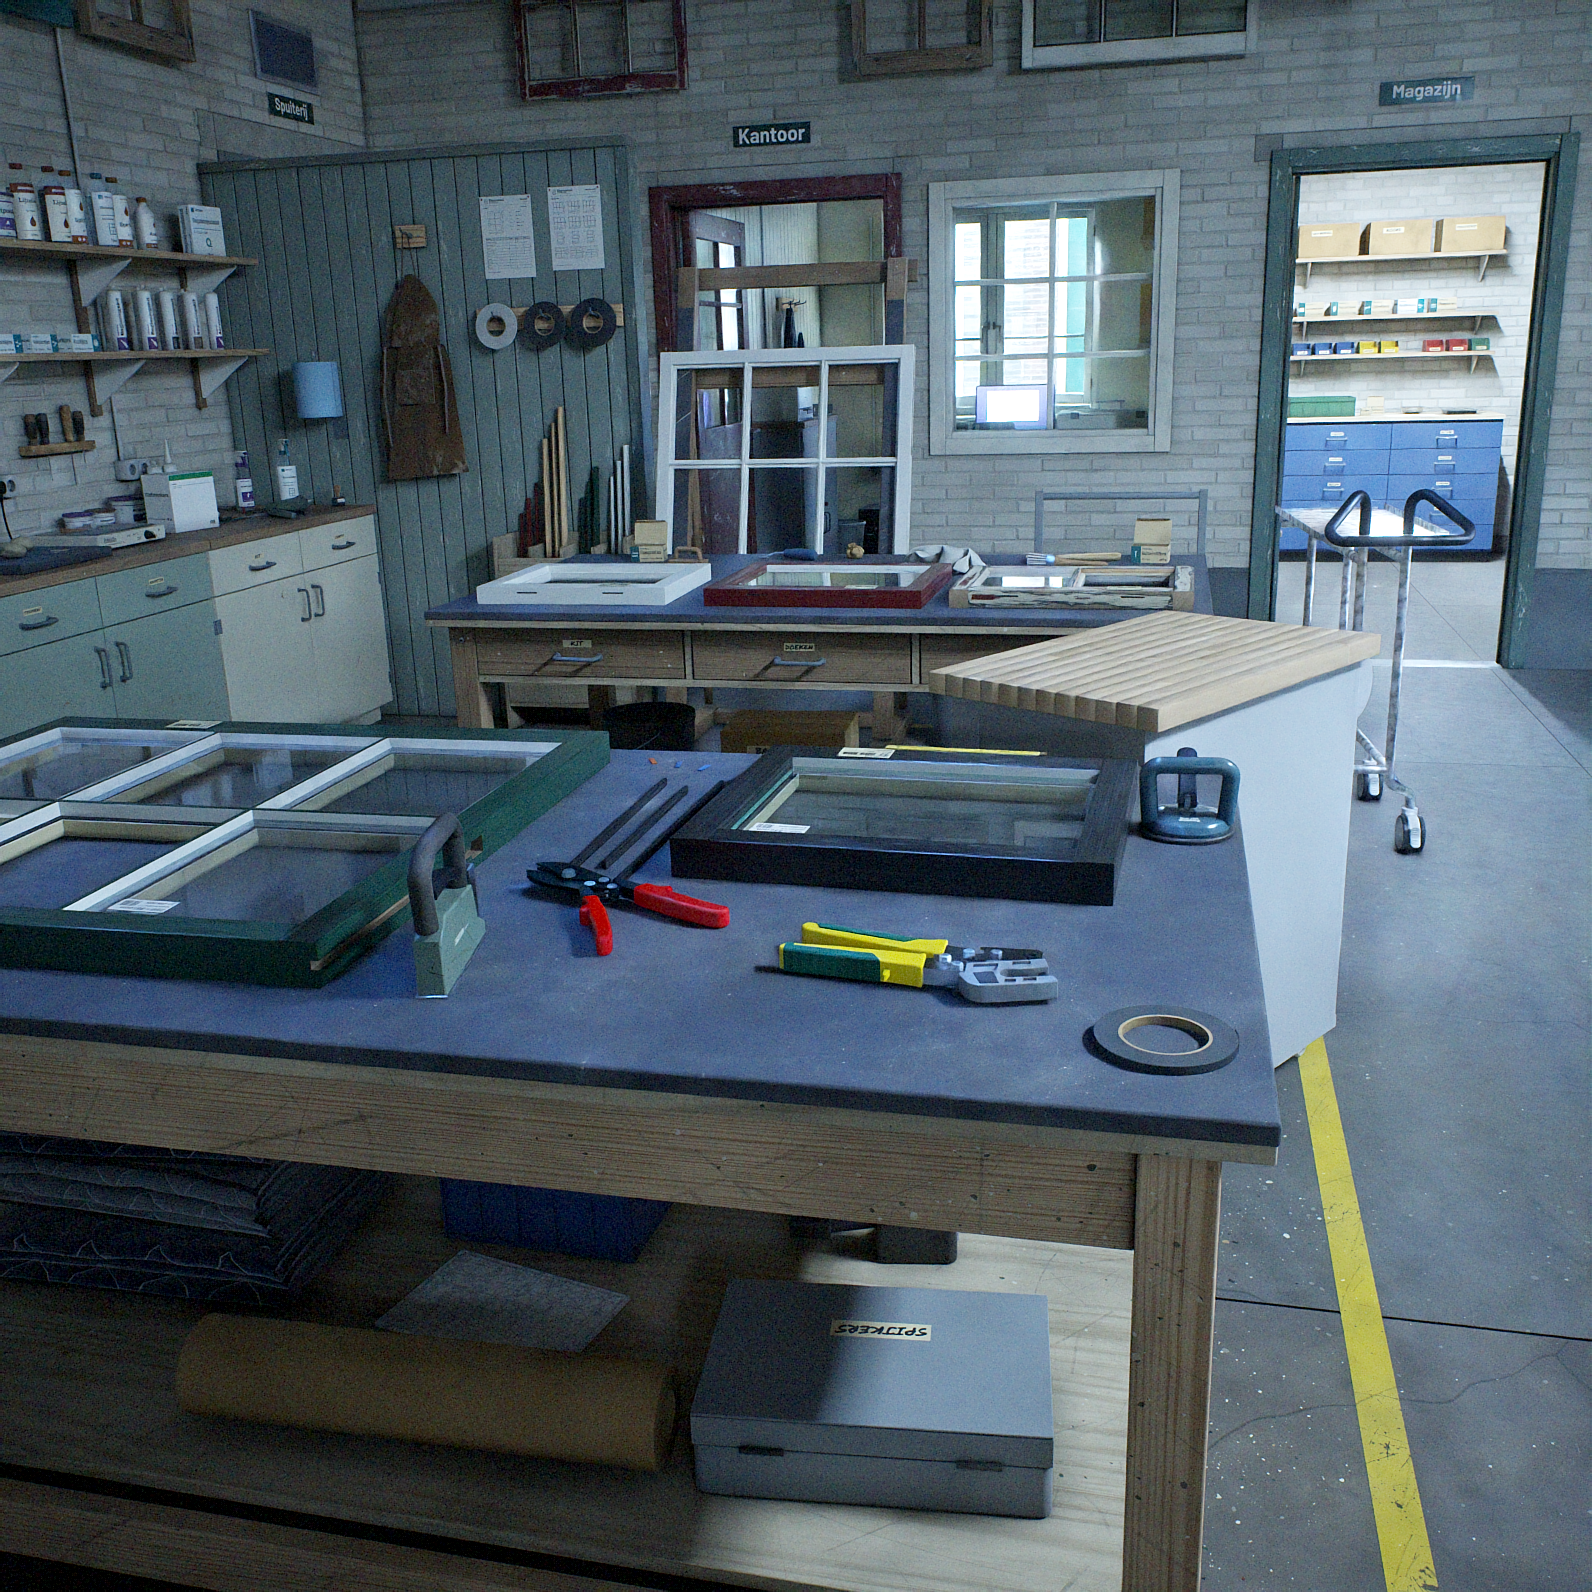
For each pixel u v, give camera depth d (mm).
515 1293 2086
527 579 4046
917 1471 1665
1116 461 6835
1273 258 6438
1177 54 6216
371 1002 1488
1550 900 3988
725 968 1542
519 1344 1979
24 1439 1838
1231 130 6355
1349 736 2956
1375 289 9810
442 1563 1655
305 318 6075
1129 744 2452
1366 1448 2060
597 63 6891
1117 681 2580
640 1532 1663
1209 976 1486
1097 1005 1429
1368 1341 2278
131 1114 1564
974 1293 1879
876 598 3597
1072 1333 1971
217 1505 2025
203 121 6027
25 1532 1779
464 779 2121
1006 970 1461
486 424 6018
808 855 1758
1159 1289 1317
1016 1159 1338
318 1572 1683
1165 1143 1235
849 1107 1293
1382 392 9968
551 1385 1736
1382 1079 3069
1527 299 9620
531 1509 1701
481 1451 1793
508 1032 1413
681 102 6850
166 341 5591
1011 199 6628
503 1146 1464
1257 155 6356
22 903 1796
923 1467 1662
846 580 3824
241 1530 1711
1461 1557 1874
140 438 5732
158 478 5298
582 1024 1424
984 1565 1603
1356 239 9522
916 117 6634
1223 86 6318
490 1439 1741
